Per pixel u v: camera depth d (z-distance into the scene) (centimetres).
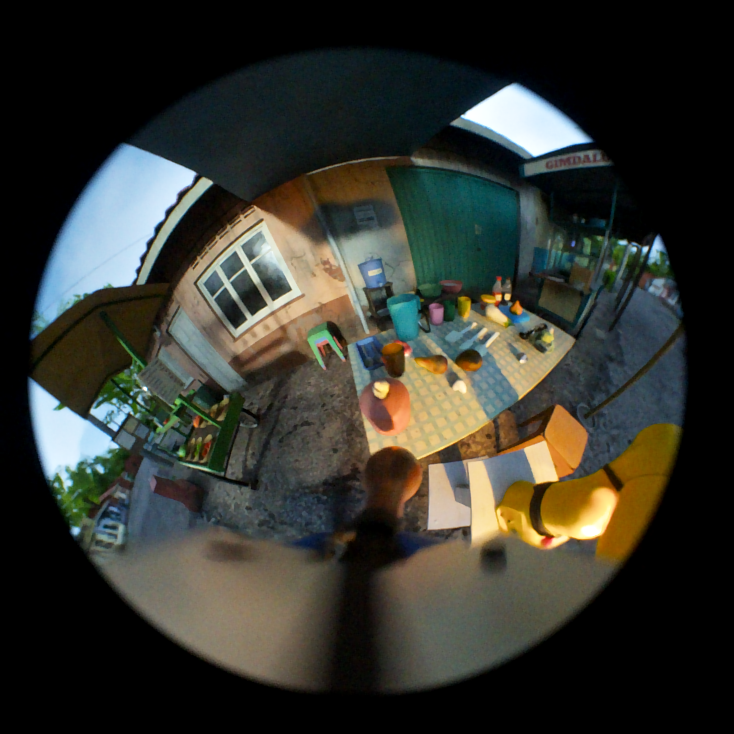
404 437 32.2
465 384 33.6
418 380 43.0
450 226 105.9
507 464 21.5
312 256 122.0
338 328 193.0
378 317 145.2
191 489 70.0
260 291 138.2
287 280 140.5
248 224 73.2
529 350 30.1
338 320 184.8
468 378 36.0
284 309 158.1
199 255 69.9
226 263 97.7
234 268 106.6
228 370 202.9
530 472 15.5
